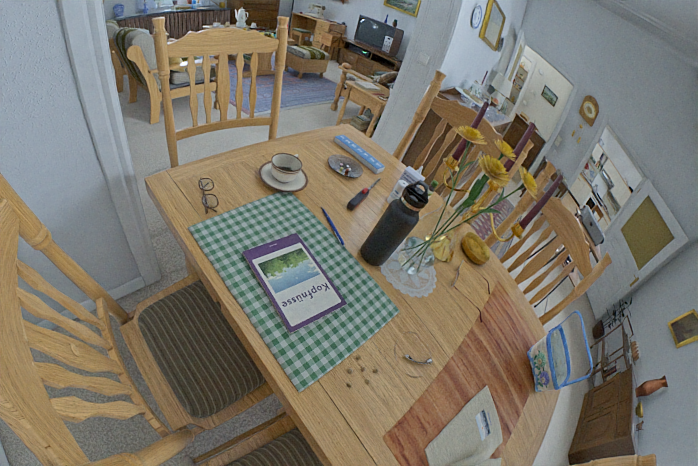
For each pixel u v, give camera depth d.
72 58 0.478
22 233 0.400
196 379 0.713
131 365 1.180
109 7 3.025
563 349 0.344
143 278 1.350
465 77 1.378
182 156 2.037
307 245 0.634
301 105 2.677
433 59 1.145
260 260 0.596
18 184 0.655
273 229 0.658
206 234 0.641
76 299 1.205
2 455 0.848
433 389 0.440
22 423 0.172
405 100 1.519
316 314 0.528
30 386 0.230
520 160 0.524
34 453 0.167
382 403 0.435
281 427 0.671
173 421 0.675
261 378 0.725
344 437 0.404
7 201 0.343
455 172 1.528
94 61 0.513
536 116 2.233
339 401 0.442
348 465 0.375
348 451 0.389
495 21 0.813
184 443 0.513
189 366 0.732
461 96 1.403
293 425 0.673
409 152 1.818
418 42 1.158
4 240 0.323
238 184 0.749
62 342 0.384
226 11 3.735
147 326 0.798
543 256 0.551
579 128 0.925
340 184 0.773
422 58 1.205
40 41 0.410
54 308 1.163
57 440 0.195
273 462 0.591
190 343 0.769
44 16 0.367
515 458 0.296
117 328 1.276
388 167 0.852
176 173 0.769
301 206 0.705
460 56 1.124
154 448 0.360
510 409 0.379
